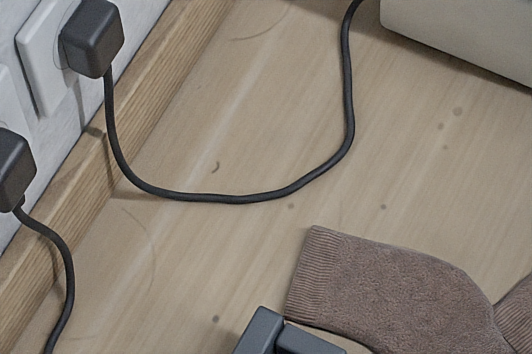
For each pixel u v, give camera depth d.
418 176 1.022
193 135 1.045
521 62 1.022
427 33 1.050
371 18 1.087
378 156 1.031
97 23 0.852
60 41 0.861
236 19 1.091
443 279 0.975
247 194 1.021
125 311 0.982
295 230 1.006
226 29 1.088
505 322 0.958
